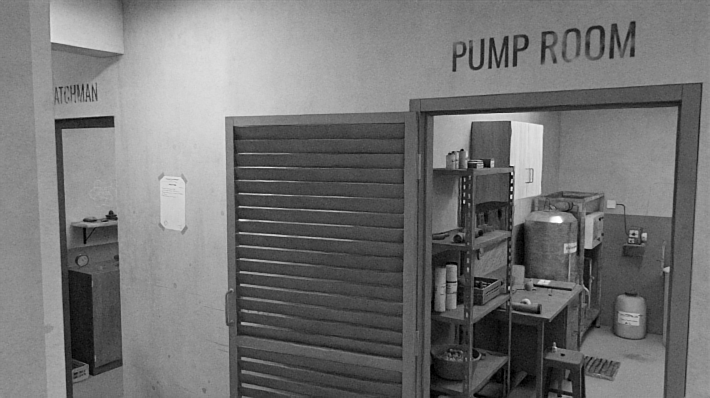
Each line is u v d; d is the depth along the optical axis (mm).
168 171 3097
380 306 2305
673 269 1767
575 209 5966
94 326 4509
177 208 3075
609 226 5793
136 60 3182
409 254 2222
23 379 1372
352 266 2355
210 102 2874
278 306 2490
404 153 2198
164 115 3082
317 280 2395
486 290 3351
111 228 5062
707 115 1691
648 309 5647
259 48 2663
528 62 1972
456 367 3192
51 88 1393
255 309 2559
